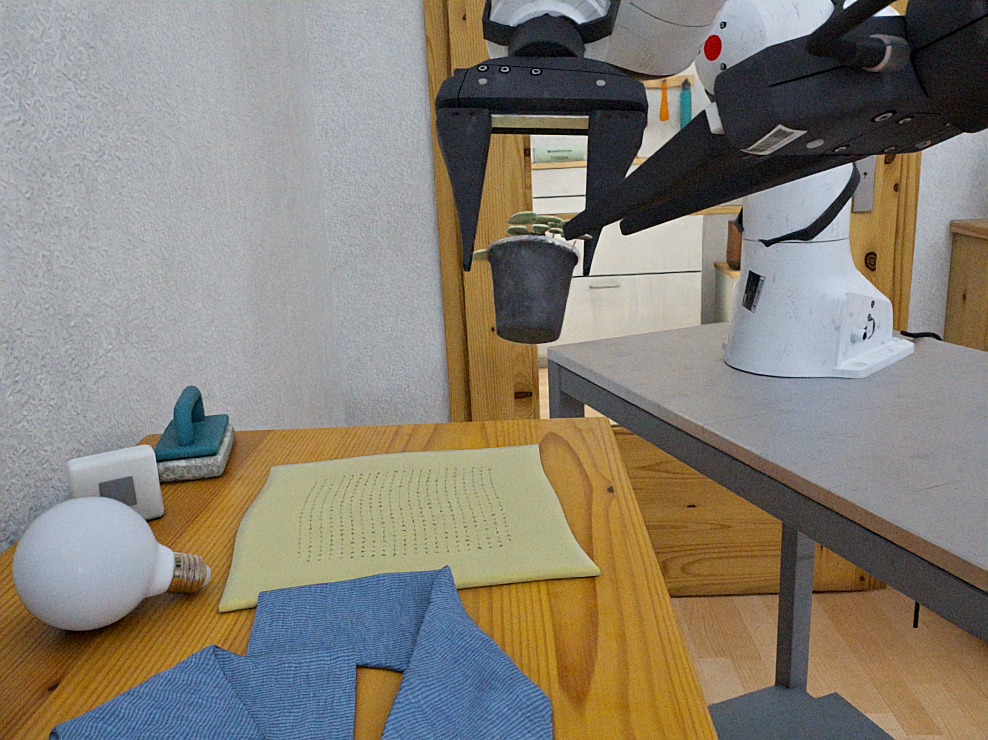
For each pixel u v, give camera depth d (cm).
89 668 47.5
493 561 56.2
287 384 147.2
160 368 95.8
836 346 87.9
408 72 173.5
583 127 55.0
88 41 82.4
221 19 121.0
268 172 141.0
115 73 87.8
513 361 186.1
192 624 51.4
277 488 70.2
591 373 96.4
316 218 173.6
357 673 45.8
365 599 52.3
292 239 154.4
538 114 54.7
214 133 116.2
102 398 82.3
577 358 101.1
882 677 168.5
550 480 70.3
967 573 51.0
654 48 65.4
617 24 65.0
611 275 414.1
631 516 62.9
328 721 41.6
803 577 128.0
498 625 49.7
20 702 44.8
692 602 198.8
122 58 89.5
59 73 76.9
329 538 61.0
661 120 391.6
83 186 80.3
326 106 175.7
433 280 184.8
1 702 44.9
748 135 28.0
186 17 107.8
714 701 164.0
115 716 41.4
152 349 93.9
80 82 80.6
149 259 94.1
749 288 91.4
